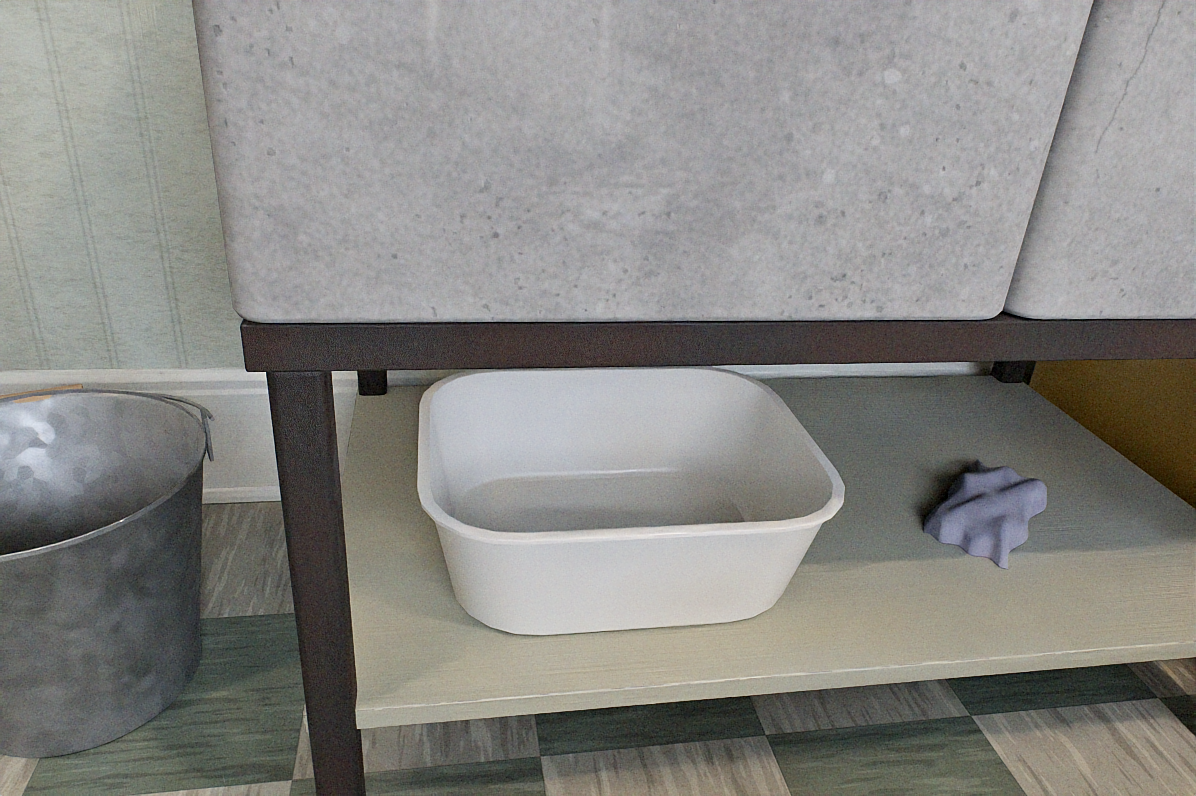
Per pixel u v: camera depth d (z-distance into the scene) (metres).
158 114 0.963
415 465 0.930
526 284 0.481
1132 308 0.558
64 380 1.070
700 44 0.439
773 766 0.839
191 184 1.002
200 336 1.085
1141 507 0.948
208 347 1.094
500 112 0.437
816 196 0.487
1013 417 1.126
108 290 1.041
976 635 0.744
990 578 0.817
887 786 0.827
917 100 0.471
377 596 0.740
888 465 0.994
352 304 0.470
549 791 0.798
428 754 0.826
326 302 0.467
